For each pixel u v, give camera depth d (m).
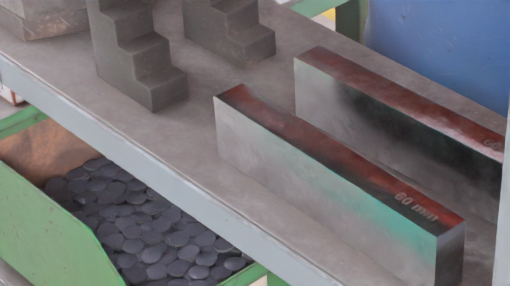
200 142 1.036
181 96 1.086
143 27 1.077
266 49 1.138
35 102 1.146
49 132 1.424
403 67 1.130
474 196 0.946
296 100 1.056
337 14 2.021
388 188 0.883
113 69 1.092
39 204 1.293
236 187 0.985
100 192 1.427
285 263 0.939
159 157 1.019
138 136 1.044
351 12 1.991
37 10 1.153
